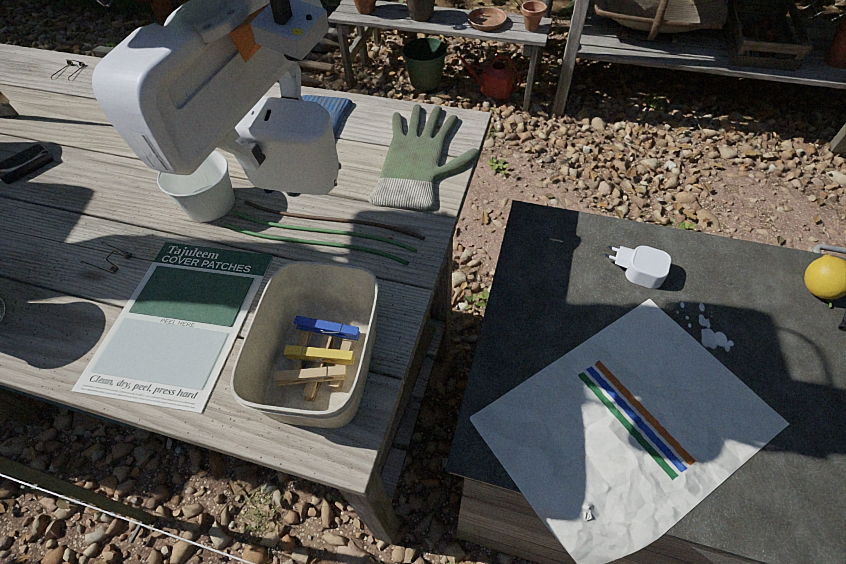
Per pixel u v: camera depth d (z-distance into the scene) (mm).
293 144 400
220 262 612
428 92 2142
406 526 1113
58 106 830
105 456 1242
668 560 673
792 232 1580
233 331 551
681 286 760
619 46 1825
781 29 1843
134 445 1254
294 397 500
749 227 1599
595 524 573
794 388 657
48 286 603
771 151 1837
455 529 1118
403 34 2425
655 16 1878
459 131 752
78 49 2434
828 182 1731
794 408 640
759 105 1997
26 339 557
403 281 588
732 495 581
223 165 658
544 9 1726
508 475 603
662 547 627
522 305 750
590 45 1844
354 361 522
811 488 583
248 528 1122
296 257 615
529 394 663
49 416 1314
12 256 633
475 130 752
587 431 631
